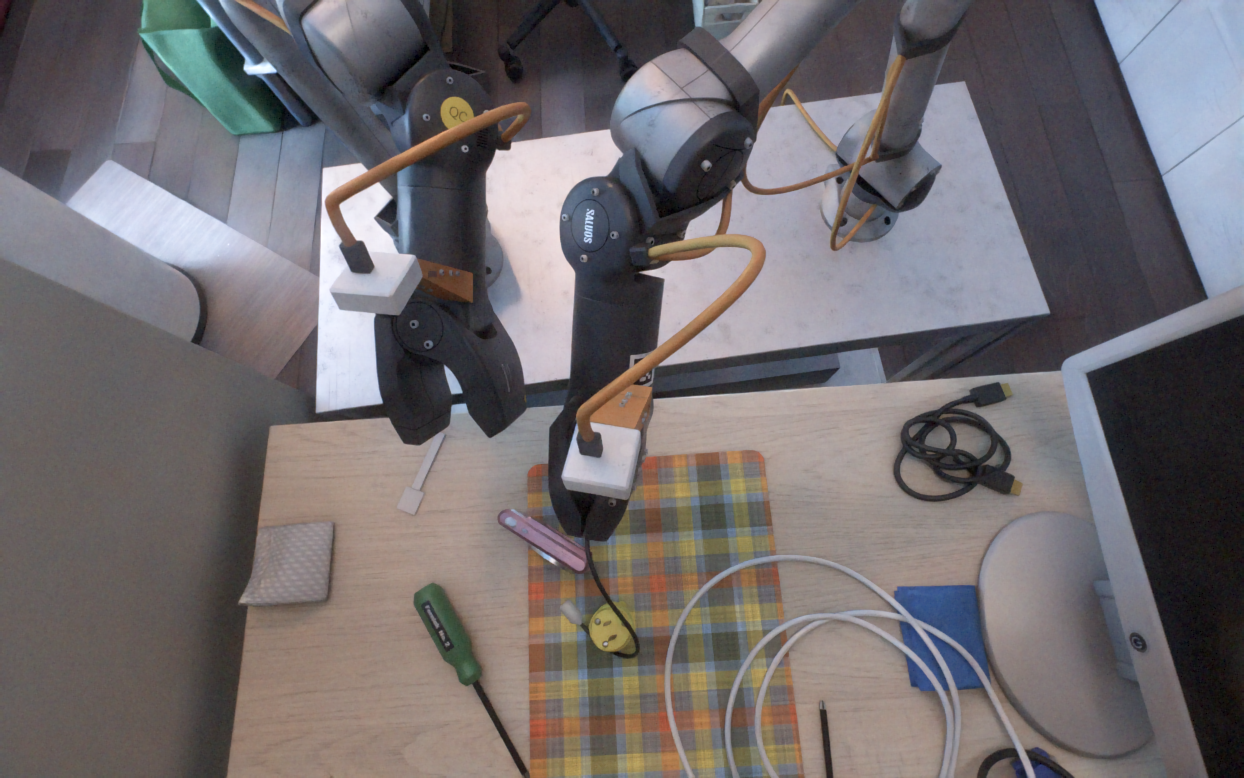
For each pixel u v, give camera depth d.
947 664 0.516
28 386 0.408
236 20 0.471
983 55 1.625
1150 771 0.499
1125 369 0.454
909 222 0.776
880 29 1.666
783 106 0.837
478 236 0.429
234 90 1.483
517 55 1.691
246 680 0.548
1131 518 0.454
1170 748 0.428
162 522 0.511
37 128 1.683
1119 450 0.462
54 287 0.431
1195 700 0.411
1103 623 0.517
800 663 0.534
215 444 0.580
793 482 0.581
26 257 1.062
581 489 0.299
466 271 0.403
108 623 0.455
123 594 0.469
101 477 0.457
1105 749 0.495
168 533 0.517
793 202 0.792
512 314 0.760
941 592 0.530
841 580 0.553
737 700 0.525
